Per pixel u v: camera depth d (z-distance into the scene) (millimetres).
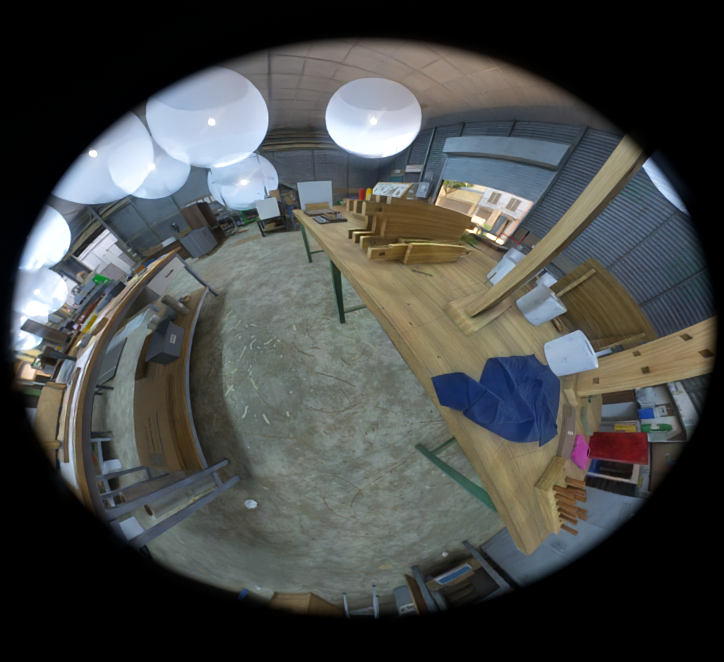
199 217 1299
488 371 153
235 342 894
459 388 139
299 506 267
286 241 2021
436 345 175
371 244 257
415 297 224
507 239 1918
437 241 274
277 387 759
